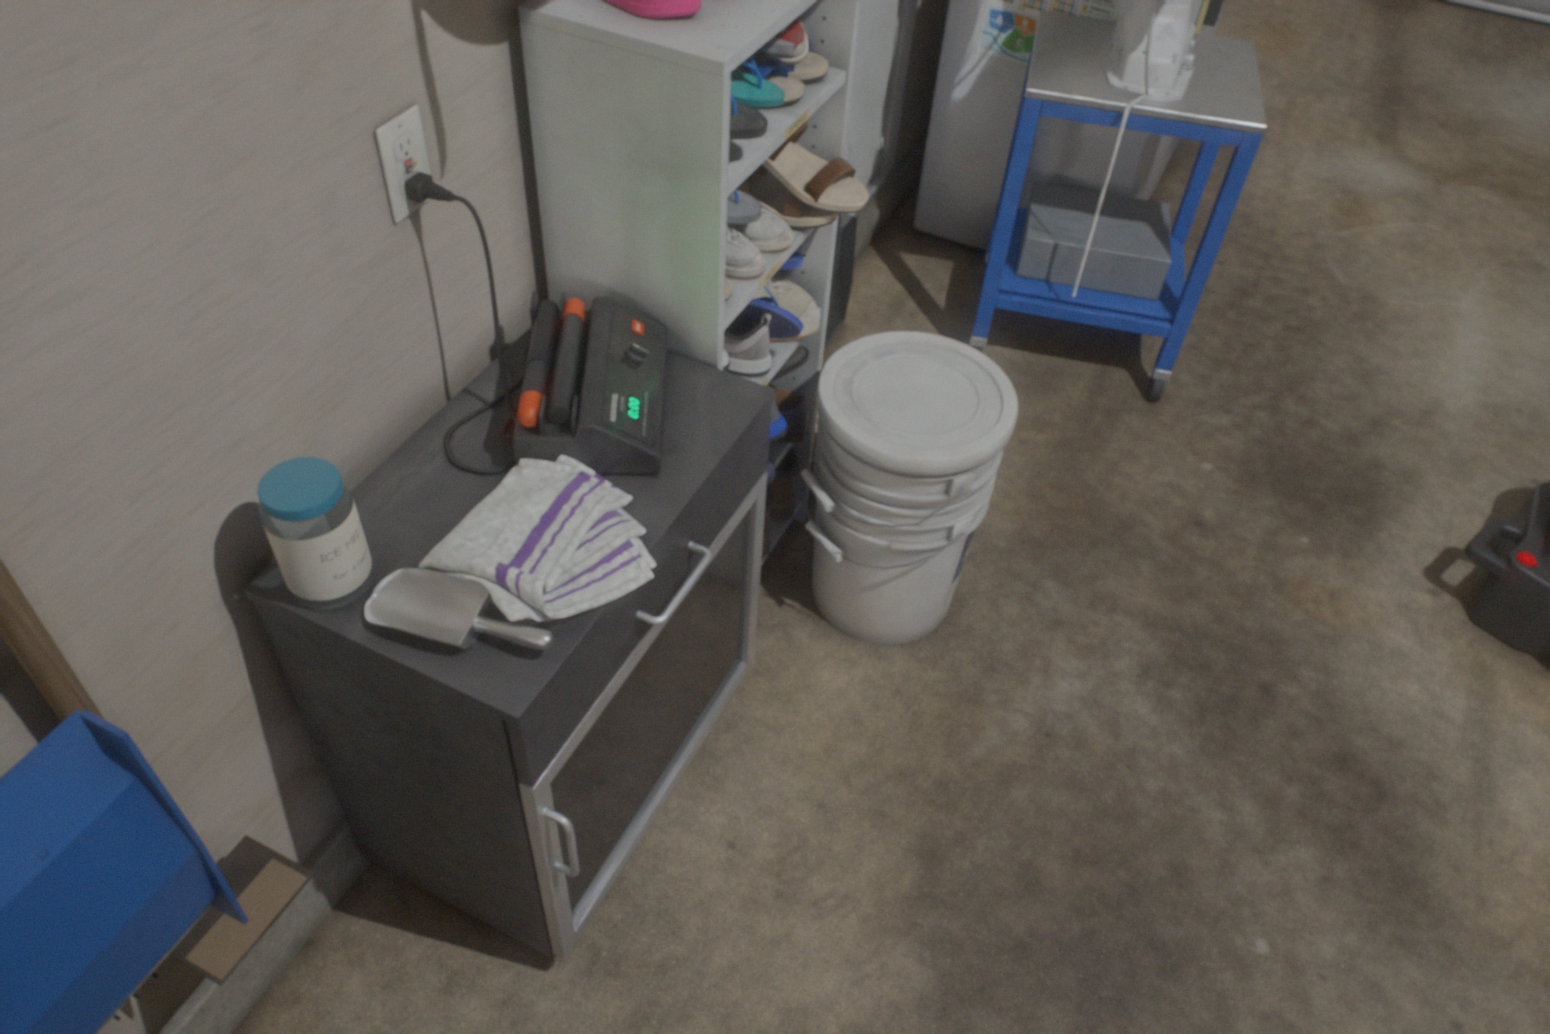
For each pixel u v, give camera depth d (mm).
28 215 913
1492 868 1852
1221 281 2982
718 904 1739
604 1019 1613
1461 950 1753
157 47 963
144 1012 1413
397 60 1224
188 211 1050
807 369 2030
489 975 1646
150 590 1174
